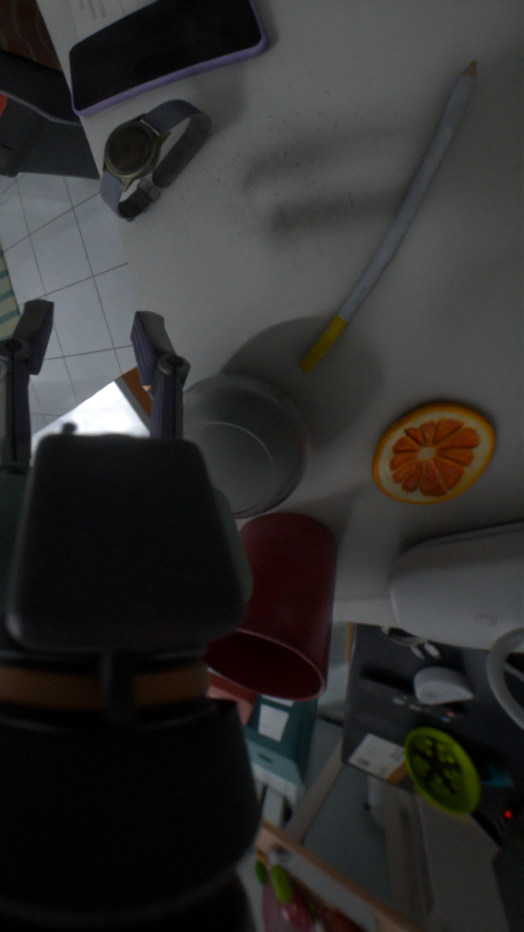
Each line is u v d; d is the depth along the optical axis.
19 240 1.470
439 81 0.080
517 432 0.069
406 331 0.113
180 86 0.176
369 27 0.094
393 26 0.086
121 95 0.192
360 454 0.130
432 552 0.084
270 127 0.147
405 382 0.114
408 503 0.103
